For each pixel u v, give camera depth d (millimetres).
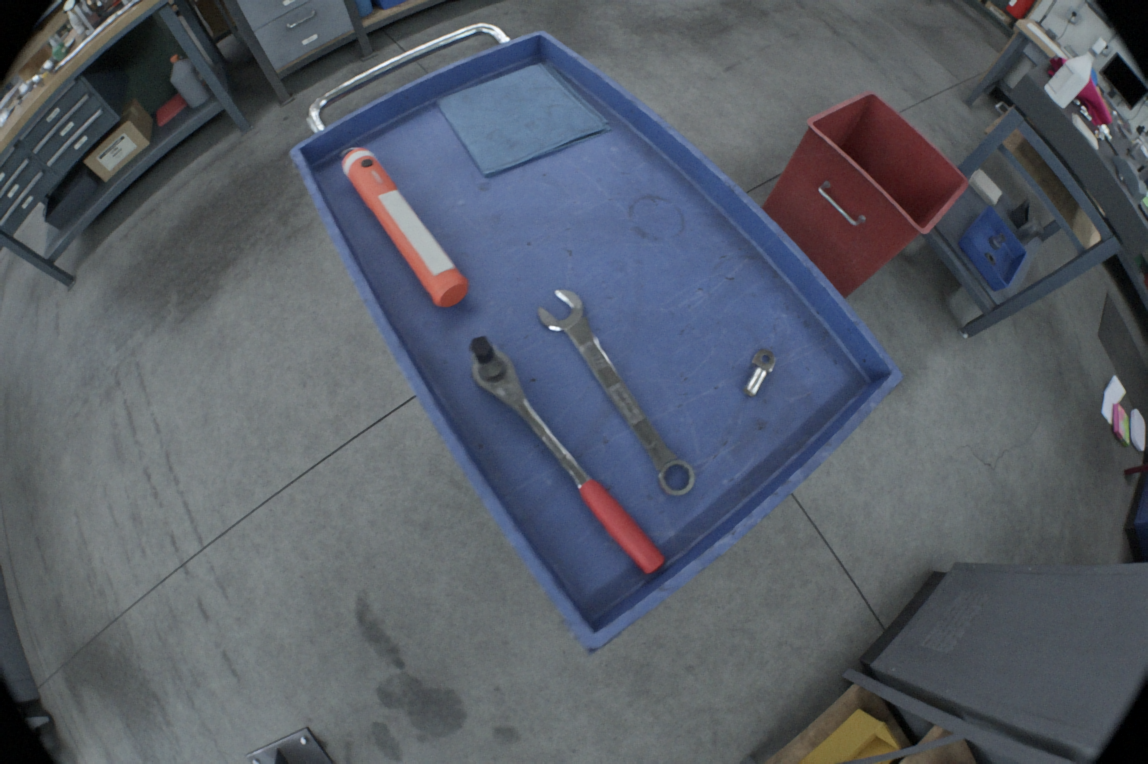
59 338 1311
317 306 1346
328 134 487
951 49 2149
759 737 971
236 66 1859
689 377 428
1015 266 1188
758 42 1858
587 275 460
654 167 508
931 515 1160
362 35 1641
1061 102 575
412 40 1816
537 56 578
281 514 1144
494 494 358
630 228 479
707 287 458
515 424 412
